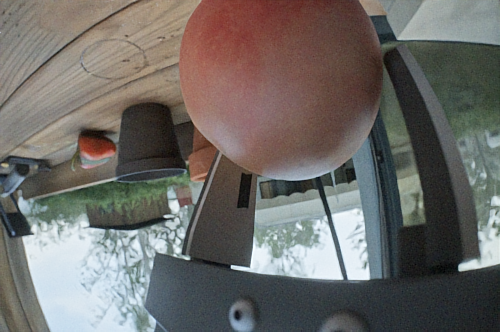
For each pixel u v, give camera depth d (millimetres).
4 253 444
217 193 92
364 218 418
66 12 112
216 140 68
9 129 232
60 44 142
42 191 530
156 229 19623
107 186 2949
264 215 4445
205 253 80
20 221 390
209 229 84
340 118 50
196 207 89
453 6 173
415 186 4673
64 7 106
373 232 365
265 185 5359
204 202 86
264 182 5385
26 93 180
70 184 506
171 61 239
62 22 120
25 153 355
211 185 91
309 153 57
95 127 362
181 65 64
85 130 360
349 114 50
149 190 2815
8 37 95
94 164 373
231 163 102
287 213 4772
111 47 180
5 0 63
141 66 231
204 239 82
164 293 54
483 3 145
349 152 63
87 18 130
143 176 400
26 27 100
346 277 651
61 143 380
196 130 302
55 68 169
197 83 57
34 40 118
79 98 248
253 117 51
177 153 348
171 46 211
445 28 227
